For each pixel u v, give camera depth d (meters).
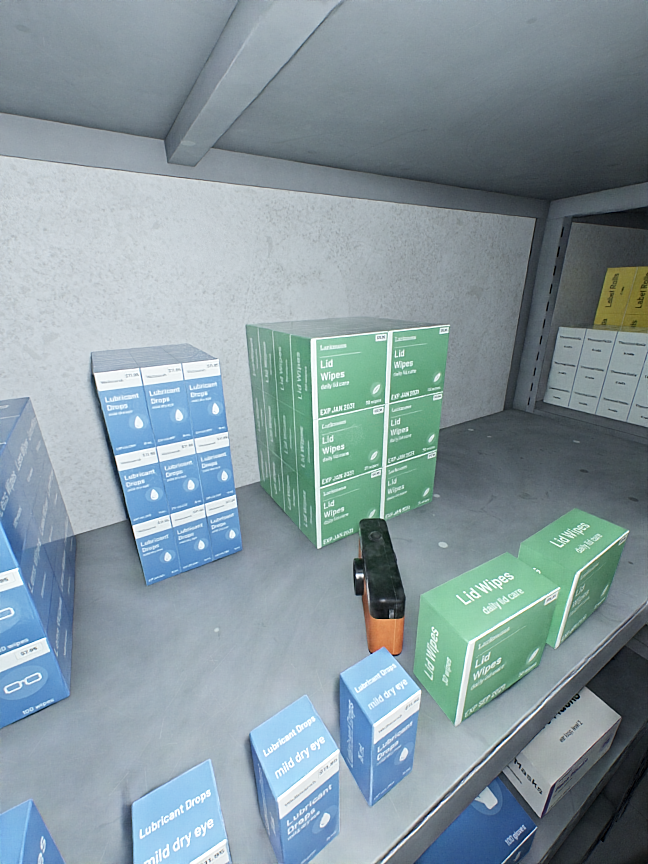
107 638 0.342
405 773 0.241
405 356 0.428
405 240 0.629
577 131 0.413
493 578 0.290
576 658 0.316
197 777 0.182
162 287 0.463
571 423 0.862
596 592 0.343
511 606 0.265
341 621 0.354
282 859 0.193
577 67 0.289
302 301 0.566
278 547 0.455
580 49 0.266
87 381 0.452
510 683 0.293
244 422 0.577
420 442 0.488
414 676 0.304
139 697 0.293
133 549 0.457
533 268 0.816
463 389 0.831
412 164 0.511
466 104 0.342
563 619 0.311
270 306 0.542
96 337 0.443
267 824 0.211
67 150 0.374
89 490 0.491
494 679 0.276
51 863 0.194
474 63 0.279
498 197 0.695
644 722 0.685
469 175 0.571
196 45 0.252
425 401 0.469
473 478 0.605
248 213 0.488
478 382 0.852
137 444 0.350
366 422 0.428
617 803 0.926
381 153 0.465
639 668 0.778
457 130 0.400
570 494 0.555
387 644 0.312
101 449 0.483
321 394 0.383
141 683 0.303
